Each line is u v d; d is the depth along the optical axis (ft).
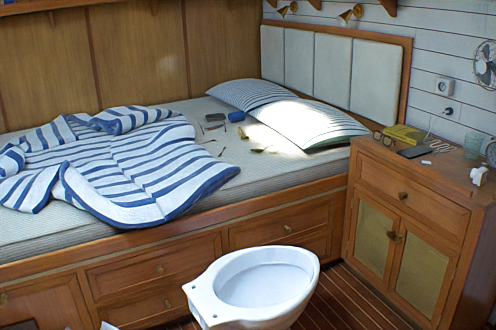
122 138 5.986
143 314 4.839
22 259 3.873
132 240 4.361
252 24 8.878
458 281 4.070
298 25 7.629
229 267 4.528
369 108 6.206
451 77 4.836
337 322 5.238
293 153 5.687
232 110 7.708
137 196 4.482
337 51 6.591
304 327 5.187
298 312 3.984
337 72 6.730
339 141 5.723
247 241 5.177
